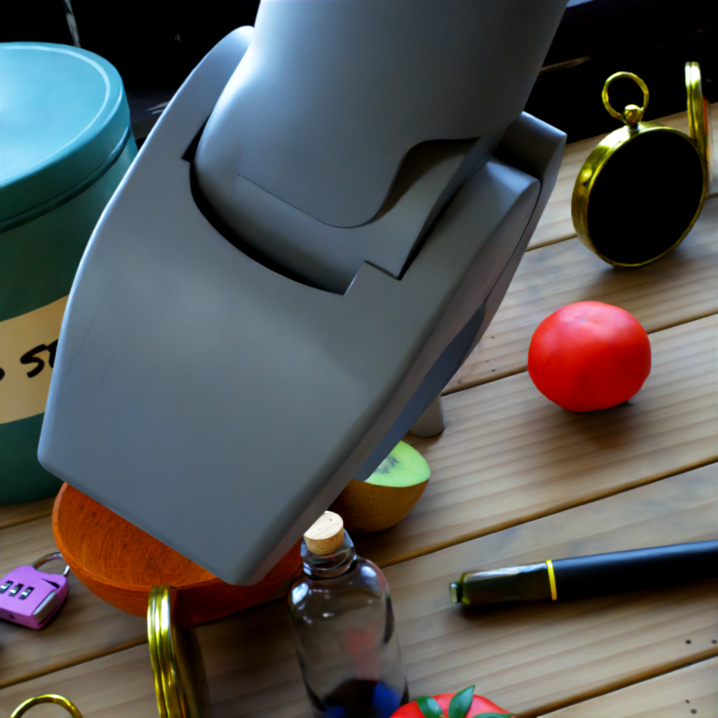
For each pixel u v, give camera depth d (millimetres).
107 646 646
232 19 917
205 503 345
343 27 307
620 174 785
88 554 651
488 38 306
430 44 305
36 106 702
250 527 342
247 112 334
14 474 722
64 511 648
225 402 339
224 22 917
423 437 729
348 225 334
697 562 614
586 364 686
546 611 624
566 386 692
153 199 345
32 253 662
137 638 648
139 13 899
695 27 944
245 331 337
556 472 693
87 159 666
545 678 595
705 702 573
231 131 337
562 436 713
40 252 665
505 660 606
